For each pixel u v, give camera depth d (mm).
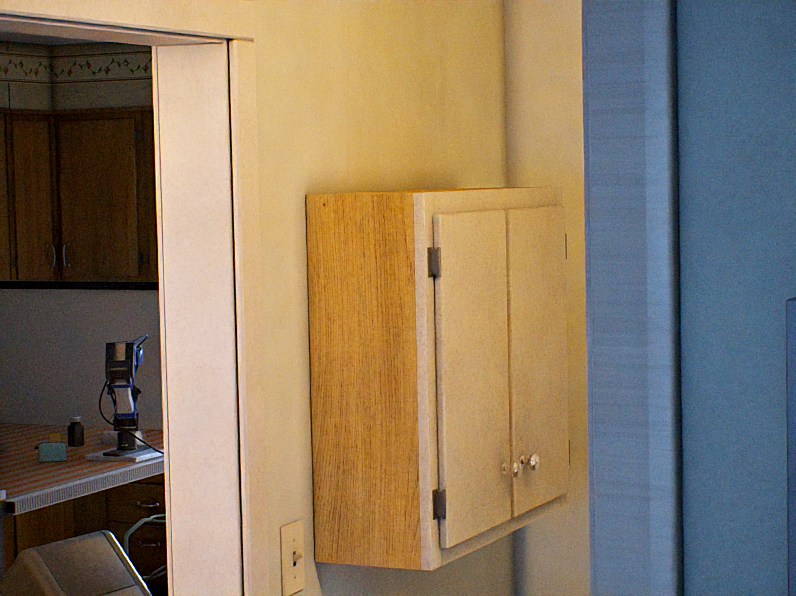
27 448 6567
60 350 7144
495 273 3152
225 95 2793
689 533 1287
